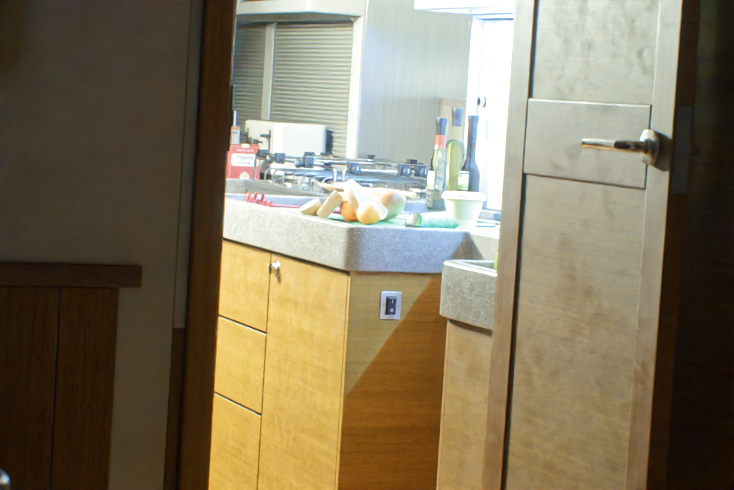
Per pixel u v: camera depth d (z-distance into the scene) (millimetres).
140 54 2943
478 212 4824
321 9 6395
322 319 4544
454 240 4478
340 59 6644
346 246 4403
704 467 2932
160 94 2961
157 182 2971
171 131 2973
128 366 2979
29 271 2898
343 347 4428
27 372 2913
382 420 4462
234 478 5050
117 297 2958
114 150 2940
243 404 5005
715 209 2925
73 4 2896
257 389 4917
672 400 3017
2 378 2899
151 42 2948
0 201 2879
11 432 2912
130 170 2953
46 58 2887
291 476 4691
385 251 4412
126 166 2950
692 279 2976
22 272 2894
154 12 2946
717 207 2921
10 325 2897
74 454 2953
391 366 4459
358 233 4390
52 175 2906
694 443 2958
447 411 3576
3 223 2883
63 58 2897
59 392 2935
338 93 6646
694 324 2967
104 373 2960
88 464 2963
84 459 2960
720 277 2908
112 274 2948
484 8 5568
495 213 5480
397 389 4471
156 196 2972
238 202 5047
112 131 2936
